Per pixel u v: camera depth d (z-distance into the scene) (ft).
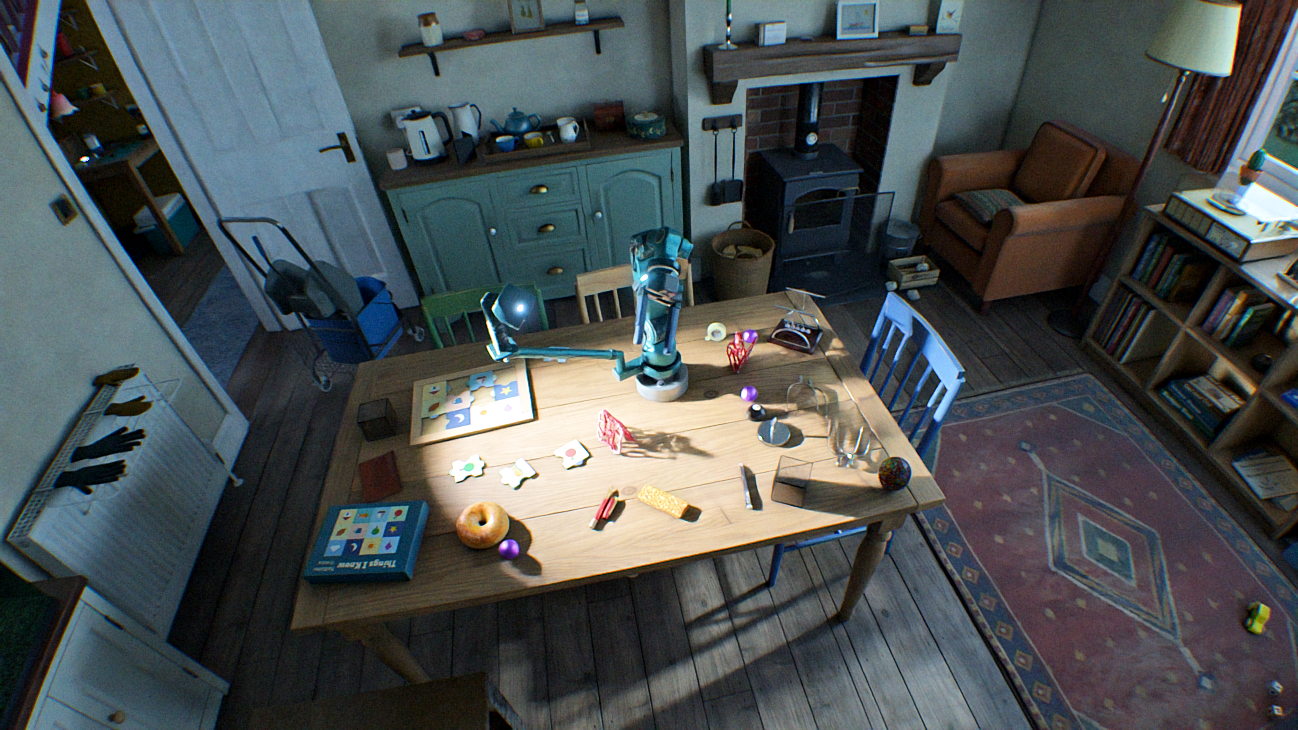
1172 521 6.536
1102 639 5.616
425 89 8.920
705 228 10.355
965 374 8.723
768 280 10.882
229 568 6.953
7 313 4.907
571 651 6.025
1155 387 7.863
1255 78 6.250
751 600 6.326
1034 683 5.384
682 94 9.057
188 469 6.825
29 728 3.443
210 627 6.362
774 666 5.778
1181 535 6.384
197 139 8.148
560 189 8.991
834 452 4.618
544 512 4.420
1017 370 8.715
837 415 4.968
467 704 4.322
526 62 8.959
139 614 5.577
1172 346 7.297
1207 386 7.255
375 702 4.350
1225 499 6.693
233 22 7.320
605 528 4.284
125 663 4.545
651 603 6.375
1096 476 7.133
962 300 10.117
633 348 5.805
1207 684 5.117
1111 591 5.987
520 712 5.586
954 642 5.795
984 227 9.223
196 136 8.117
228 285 12.202
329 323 8.588
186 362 7.661
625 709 5.561
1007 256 8.781
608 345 5.864
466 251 9.382
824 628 6.030
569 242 9.637
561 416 5.168
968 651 5.712
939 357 4.955
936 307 10.007
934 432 5.109
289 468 8.153
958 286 10.438
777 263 10.943
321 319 8.547
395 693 4.400
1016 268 8.991
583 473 4.678
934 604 6.120
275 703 5.699
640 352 5.751
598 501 4.467
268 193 8.965
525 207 9.080
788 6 8.082
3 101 4.953
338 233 9.724
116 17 6.912
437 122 9.299
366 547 4.104
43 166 5.499
